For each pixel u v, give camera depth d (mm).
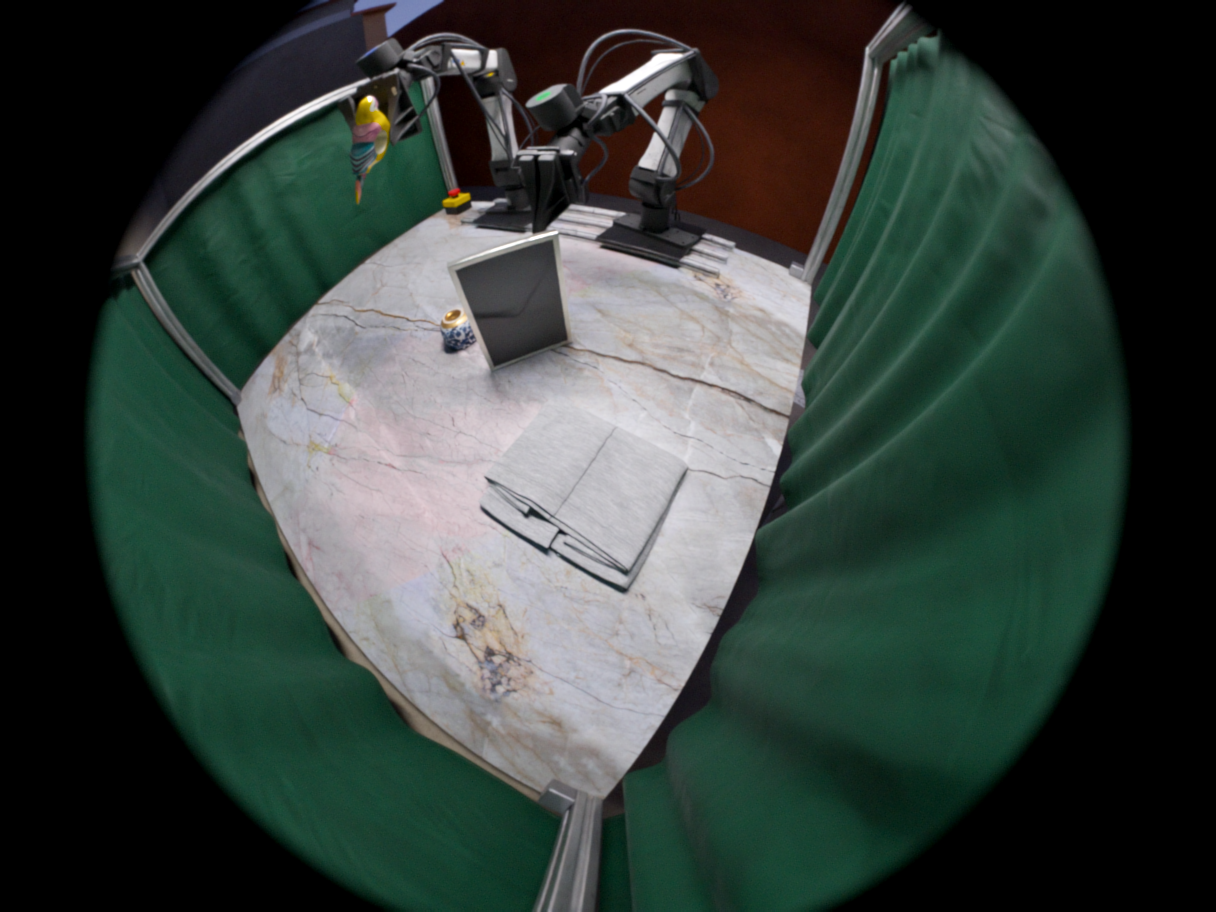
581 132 332
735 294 552
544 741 227
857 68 617
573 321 511
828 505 202
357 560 317
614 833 142
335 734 125
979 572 58
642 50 1272
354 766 105
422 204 806
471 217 749
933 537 98
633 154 2237
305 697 128
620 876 75
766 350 477
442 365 473
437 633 282
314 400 453
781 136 1490
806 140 1403
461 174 3187
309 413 438
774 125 1440
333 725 132
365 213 644
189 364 286
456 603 301
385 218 709
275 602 203
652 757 527
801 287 580
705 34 960
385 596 298
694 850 70
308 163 372
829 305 419
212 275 282
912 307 162
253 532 258
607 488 348
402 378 464
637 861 73
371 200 629
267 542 279
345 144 428
